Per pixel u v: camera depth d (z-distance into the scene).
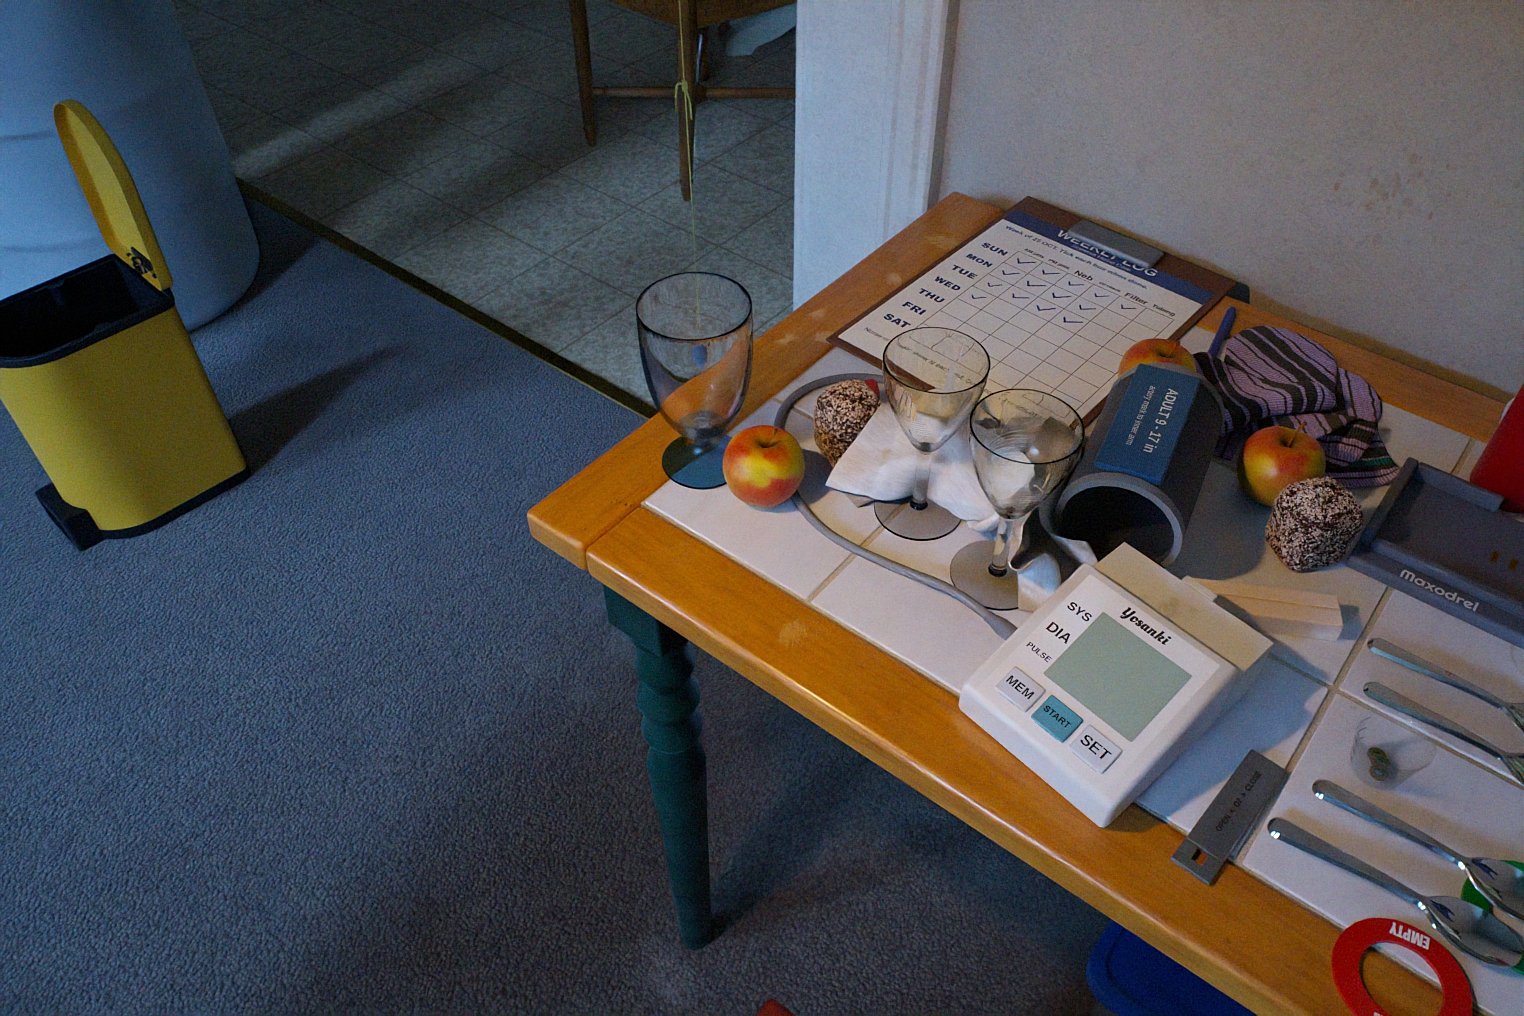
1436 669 0.757
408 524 1.887
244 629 1.733
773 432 0.848
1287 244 1.045
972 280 1.070
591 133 2.729
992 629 0.788
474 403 2.099
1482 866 0.660
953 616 0.796
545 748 1.592
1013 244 1.112
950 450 0.839
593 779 1.559
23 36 1.773
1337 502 0.795
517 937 1.406
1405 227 0.972
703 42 2.849
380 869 1.466
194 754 1.582
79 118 1.543
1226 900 0.654
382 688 1.660
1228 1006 1.190
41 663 1.687
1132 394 0.826
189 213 2.099
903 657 0.772
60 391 1.652
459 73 3.021
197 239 2.133
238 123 2.824
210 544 1.853
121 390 1.713
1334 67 0.935
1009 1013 1.347
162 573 1.809
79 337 1.641
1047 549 0.834
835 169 1.312
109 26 1.856
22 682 1.663
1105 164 1.114
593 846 1.491
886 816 1.524
